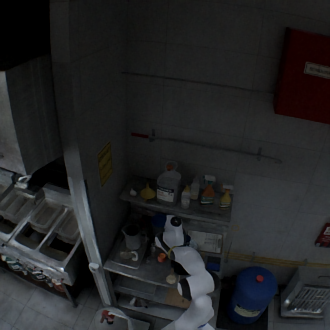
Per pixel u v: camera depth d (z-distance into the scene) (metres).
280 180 2.081
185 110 1.961
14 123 1.048
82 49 1.283
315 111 1.564
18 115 1.066
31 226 2.181
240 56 1.700
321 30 1.501
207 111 1.931
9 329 1.902
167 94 1.929
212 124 1.972
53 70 1.244
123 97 1.949
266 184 2.124
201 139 2.048
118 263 1.988
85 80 1.383
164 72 1.855
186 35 1.702
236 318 2.341
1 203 2.305
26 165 1.174
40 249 1.960
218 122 1.955
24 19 1.835
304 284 2.238
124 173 2.243
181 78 1.852
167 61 1.812
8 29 1.900
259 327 2.333
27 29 1.876
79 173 1.536
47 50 1.244
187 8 1.614
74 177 1.563
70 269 1.946
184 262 1.332
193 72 1.815
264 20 1.556
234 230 2.286
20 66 1.012
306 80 1.489
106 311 1.864
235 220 2.369
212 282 1.262
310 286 2.213
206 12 1.605
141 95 1.972
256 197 2.204
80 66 1.303
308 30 1.522
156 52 1.795
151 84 1.916
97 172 1.730
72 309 2.318
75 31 1.180
